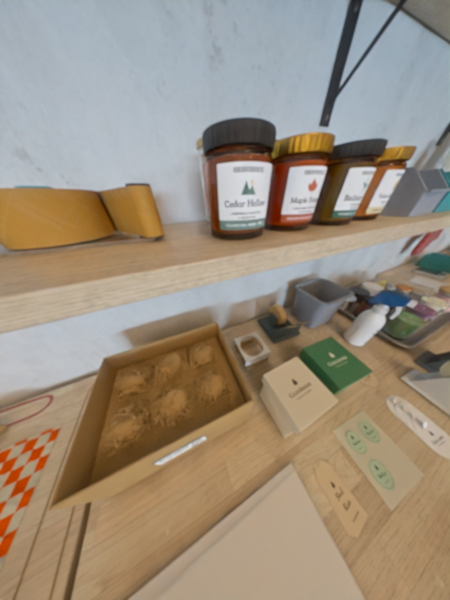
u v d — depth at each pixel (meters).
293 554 0.202
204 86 0.216
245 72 0.225
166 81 0.201
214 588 0.186
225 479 0.262
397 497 0.240
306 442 0.298
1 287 0.086
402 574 0.192
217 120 0.242
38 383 0.391
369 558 0.201
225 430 0.302
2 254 0.135
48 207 0.130
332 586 0.184
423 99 0.369
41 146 0.191
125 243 0.166
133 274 0.096
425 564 0.197
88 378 0.423
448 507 0.232
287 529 0.217
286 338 0.501
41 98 0.173
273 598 0.180
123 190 0.142
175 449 0.228
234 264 0.124
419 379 0.384
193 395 0.307
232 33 0.200
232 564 0.197
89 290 0.090
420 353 0.452
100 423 0.266
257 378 0.406
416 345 0.447
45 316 0.089
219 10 0.186
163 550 0.211
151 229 0.158
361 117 0.333
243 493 0.249
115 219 0.190
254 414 0.339
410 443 0.292
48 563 0.206
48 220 0.133
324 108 0.289
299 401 0.258
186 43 0.190
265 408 0.348
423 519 0.224
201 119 0.234
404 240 0.800
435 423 0.315
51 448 0.303
